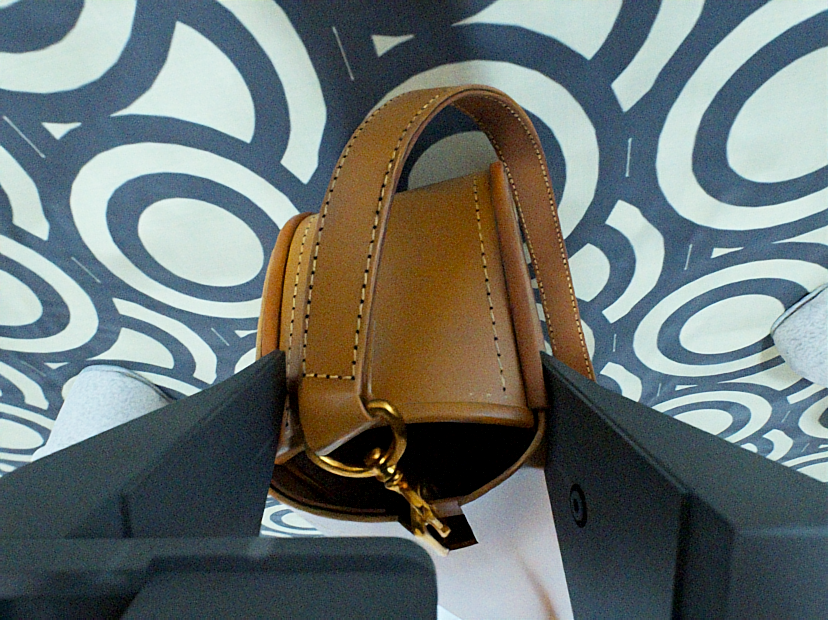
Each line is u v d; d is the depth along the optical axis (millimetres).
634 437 83
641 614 79
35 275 250
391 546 56
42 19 160
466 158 201
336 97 181
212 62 171
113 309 271
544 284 245
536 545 149
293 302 149
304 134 192
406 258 144
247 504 108
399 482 113
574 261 248
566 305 247
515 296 128
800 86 181
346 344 109
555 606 218
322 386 111
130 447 78
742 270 255
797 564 61
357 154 118
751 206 223
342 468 114
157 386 334
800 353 268
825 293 258
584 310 278
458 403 115
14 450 406
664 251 243
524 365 121
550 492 120
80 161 200
